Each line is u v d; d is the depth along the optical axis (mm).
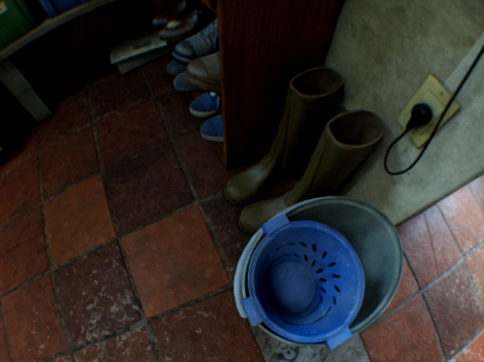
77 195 787
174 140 817
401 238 696
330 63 434
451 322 619
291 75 465
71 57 942
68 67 986
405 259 682
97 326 677
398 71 295
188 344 656
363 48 332
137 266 715
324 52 416
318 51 410
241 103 507
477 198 719
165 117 847
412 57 254
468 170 260
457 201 719
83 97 918
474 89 188
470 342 597
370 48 318
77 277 716
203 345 654
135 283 703
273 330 379
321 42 387
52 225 765
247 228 693
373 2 245
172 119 843
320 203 464
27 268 733
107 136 844
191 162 790
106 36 927
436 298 643
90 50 960
